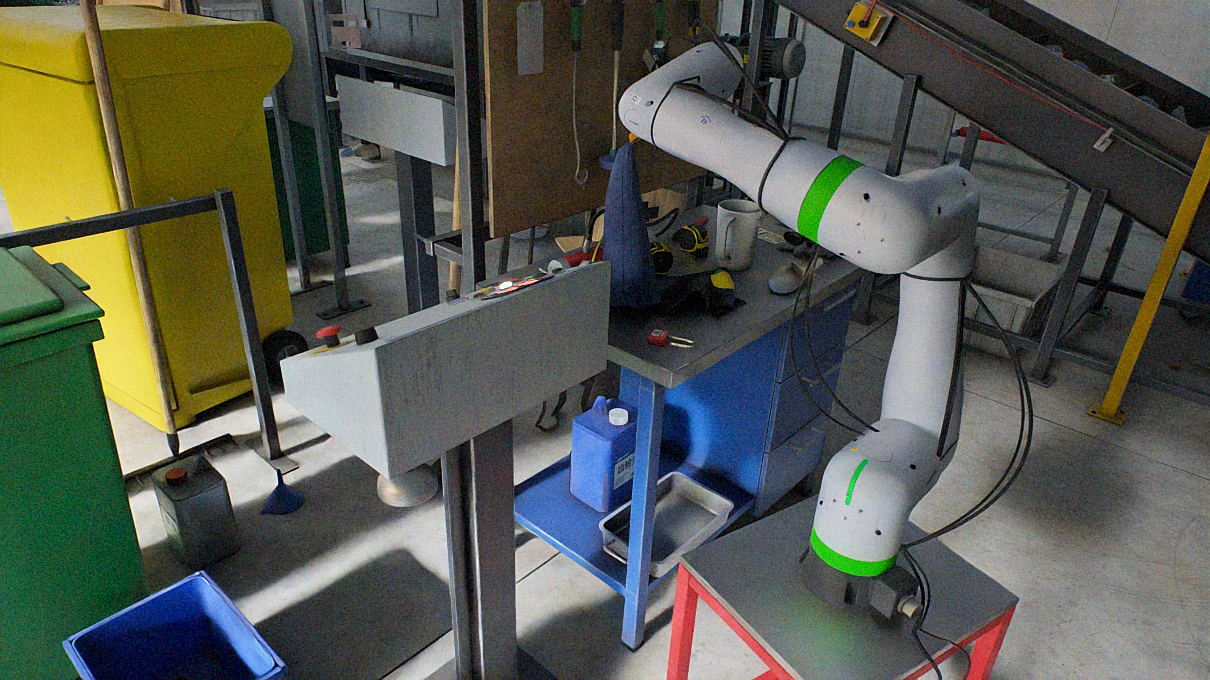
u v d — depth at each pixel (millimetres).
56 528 1635
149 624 1774
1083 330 3723
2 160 2666
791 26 5160
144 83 2313
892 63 3302
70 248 2600
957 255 1154
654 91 1214
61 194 2493
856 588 1227
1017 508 2511
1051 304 3660
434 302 3335
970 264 1176
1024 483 2631
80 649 1668
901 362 1250
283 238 3754
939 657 1181
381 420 1140
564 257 1887
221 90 2512
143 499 2395
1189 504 2562
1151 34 5578
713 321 1728
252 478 2504
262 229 2801
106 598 1780
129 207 2067
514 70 1707
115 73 2226
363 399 1157
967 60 2990
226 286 2748
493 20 1621
